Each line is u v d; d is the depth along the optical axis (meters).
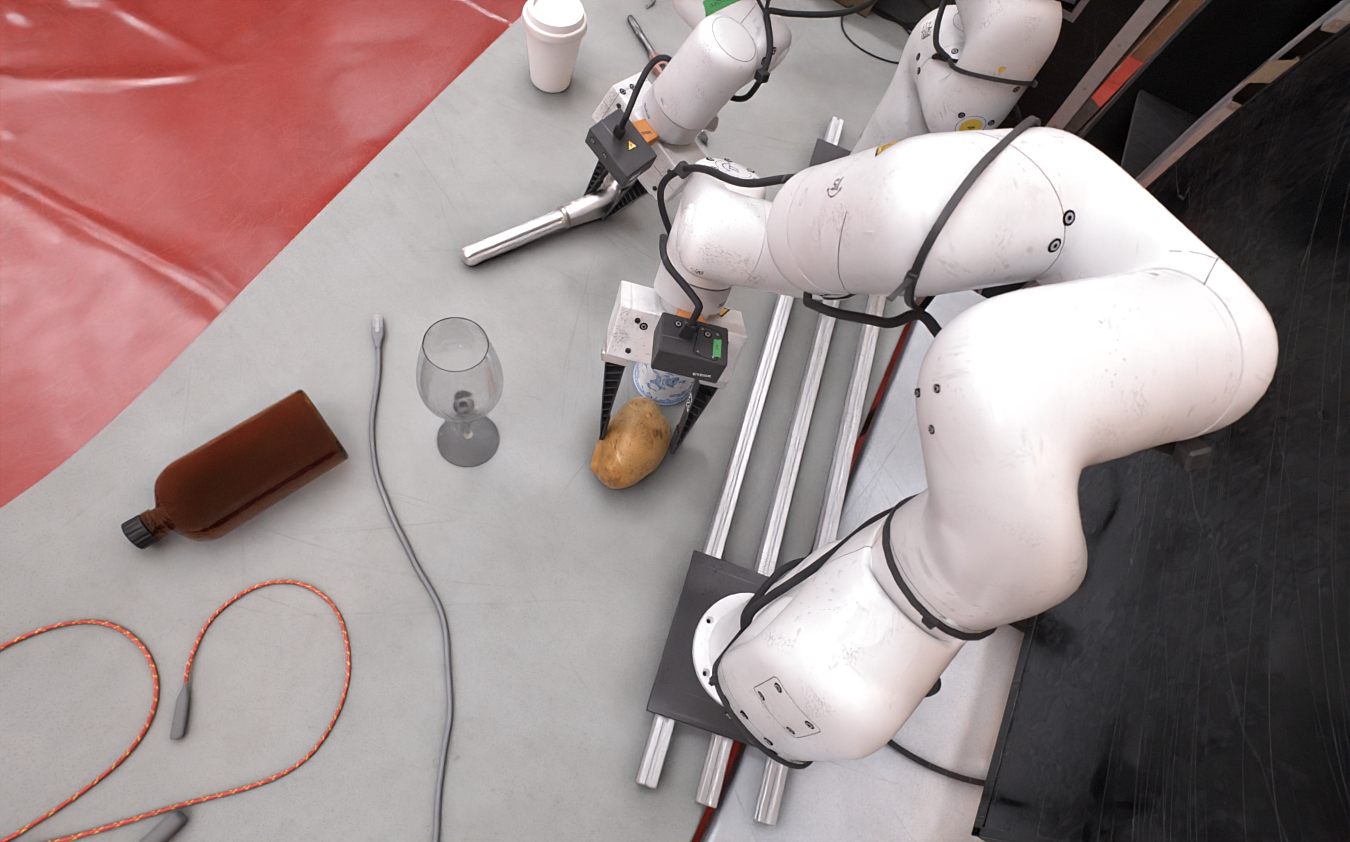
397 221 0.963
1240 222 0.832
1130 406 0.297
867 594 0.424
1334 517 0.536
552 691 0.776
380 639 0.759
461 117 1.056
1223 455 0.662
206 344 0.841
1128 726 0.603
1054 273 0.404
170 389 0.812
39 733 0.674
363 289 0.914
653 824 0.746
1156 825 0.536
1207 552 0.620
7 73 1.738
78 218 1.632
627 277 1.008
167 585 0.734
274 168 1.793
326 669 0.737
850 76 1.282
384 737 0.724
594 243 1.019
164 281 1.616
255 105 1.854
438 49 2.063
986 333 0.294
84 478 0.757
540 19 0.993
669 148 0.865
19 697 0.682
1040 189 0.365
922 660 0.415
